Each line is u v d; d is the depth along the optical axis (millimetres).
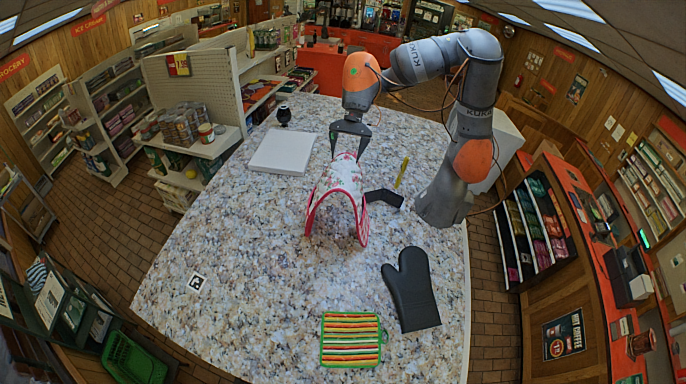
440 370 609
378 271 854
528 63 3983
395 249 924
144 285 662
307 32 4449
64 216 1455
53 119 1492
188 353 1103
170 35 2231
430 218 1008
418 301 751
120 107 1922
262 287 761
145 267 1424
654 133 870
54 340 361
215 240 854
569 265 1054
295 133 1315
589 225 1022
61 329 505
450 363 624
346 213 1020
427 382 582
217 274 763
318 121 1497
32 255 827
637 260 582
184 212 1669
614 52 897
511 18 3382
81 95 1149
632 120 1242
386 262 882
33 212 1045
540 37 3300
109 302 1128
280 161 1140
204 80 1106
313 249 888
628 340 424
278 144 1233
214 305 685
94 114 1334
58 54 1206
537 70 3635
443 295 802
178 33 2359
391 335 694
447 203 933
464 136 698
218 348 590
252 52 1391
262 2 5754
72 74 1702
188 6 3752
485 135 658
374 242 937
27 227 1105
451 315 748
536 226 1485
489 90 538
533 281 1313
